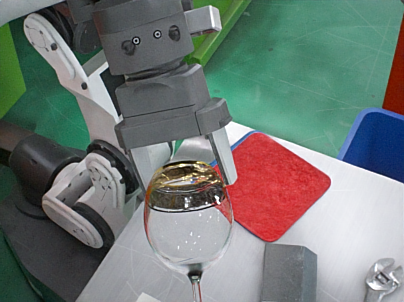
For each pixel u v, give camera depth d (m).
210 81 2.654
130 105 0.757
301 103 2.581
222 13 2.771
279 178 1.335
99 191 1.659
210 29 0.825
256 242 1.256
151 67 0.718
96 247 1.930
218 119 0.743
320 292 1.194
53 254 2.009
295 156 1.366
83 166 1.986
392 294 1.189
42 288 1.992
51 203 1.929
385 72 2.672
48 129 2.522
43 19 1.385
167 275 1.218
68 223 1.922
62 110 2.577
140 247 1.253
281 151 1.374
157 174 0.770
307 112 2.554
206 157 1.374
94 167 1.594
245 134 1.404
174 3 0.725
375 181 1.333
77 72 1.418
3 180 2.387
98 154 1.588
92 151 1.615
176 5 0.727
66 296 1.928
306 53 2.740
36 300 2.111
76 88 1.463
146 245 1.255
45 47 1.417
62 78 1.474
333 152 2.440
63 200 1.962
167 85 0.736
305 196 1.309
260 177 1.337
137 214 1.295
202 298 1.190
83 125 2.531
